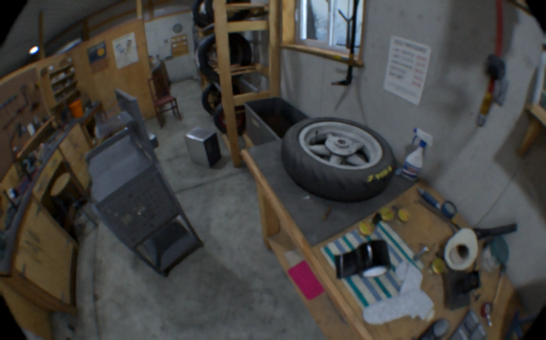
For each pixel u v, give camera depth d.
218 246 1.432
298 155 0.653
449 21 0.335
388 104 0.809
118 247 1.301
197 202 1.774
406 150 0.794
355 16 0.691
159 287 1.103
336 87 1.109
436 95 0.553
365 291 0.409
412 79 0.629
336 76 1.070
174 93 4.570
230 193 1.869
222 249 1.413
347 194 0.588
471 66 0.351
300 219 0.598
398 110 0.767
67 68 1.603
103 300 0.870
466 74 0.387
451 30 0.351
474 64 0.335
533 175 0.193
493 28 0.174
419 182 0.716
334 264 0.482
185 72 5.619
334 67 1.053
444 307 0.306
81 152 1.667
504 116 0.289
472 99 0.404
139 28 2.164
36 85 0.826
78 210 1.541
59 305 0.477
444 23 0.360
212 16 1.344
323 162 0.635
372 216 0.601
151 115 3.337
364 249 0.434
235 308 1.058
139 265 1.213
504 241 0.311
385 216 0.549
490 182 0.401
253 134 1.646
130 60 2.456
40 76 0.890
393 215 0.551
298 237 0.556
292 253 1.180
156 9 3.788
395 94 0.745
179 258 1.320
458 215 0.554
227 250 1.409
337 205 0.637
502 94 0.267
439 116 0.574
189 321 0.942
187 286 1.149
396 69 0.682
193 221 1.605
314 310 0.887
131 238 0.816
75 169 1.473
